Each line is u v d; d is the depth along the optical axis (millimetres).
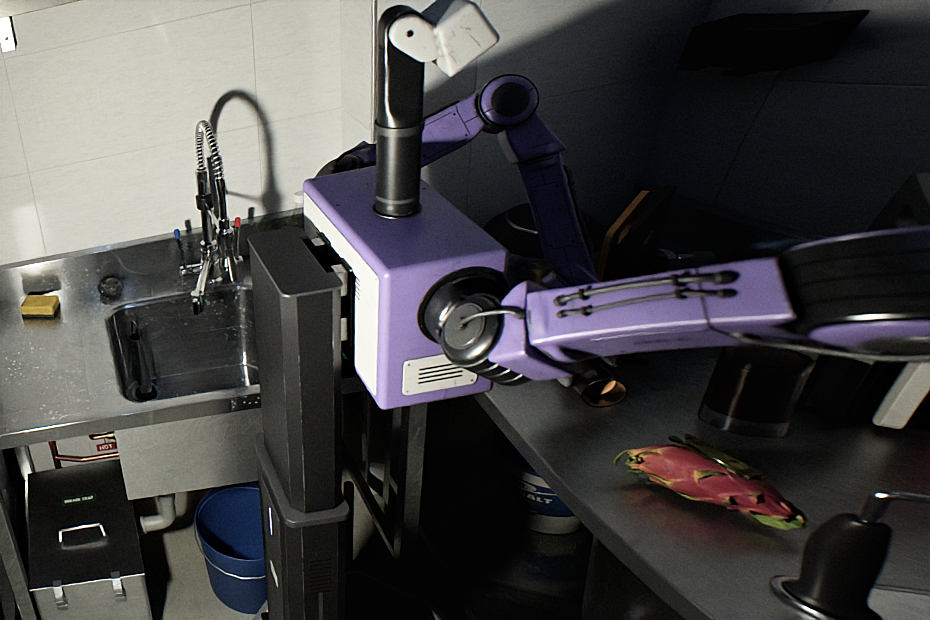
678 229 1676
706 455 1127
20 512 2476
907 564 1097
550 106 1678
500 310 878
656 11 1585
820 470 1200
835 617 1033
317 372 1145
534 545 1832
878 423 1243
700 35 1535
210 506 2140
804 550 1019
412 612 1688
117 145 1924
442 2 984
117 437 1645
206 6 1758
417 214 1091
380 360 1060
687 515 1145
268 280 1151
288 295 1080
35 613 1945
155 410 1584
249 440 1647
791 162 1506
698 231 1637
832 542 994
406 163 1053
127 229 2042
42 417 1641
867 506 966
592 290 798
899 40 1396
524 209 1672
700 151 1631
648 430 1276
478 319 908
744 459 1217
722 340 750
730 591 1060
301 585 1367
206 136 1642
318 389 1161
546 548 1821
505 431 1368
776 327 707
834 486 1179
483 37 942
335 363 1142
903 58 1394
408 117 1023
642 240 1343
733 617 1035
